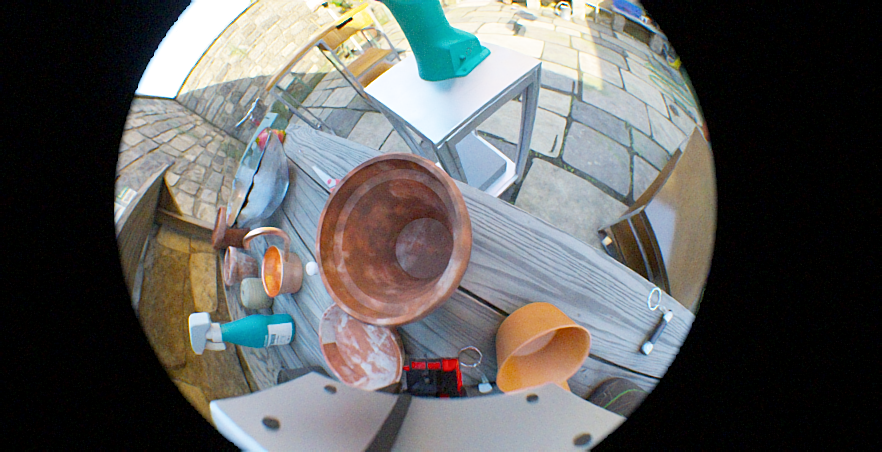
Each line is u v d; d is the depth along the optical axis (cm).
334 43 95.9
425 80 41.4
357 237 17.6
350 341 20.2
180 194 37.0
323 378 5.6
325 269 13.6
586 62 94.2
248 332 16.8
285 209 37.3
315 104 261.5
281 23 168.9
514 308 15.3
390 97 44.7
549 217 85.3
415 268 20.5
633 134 65.3
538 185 92.9
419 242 21.3
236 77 167.8
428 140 36.4
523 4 164.5
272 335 20.6
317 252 13.8
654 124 52.7
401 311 11.6
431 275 19.5
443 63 34.8
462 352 15.6
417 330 18.4
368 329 19.9
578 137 87.6
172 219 23.5
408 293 14.6
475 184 83.1
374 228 19.4
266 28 153.9
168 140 41.9
